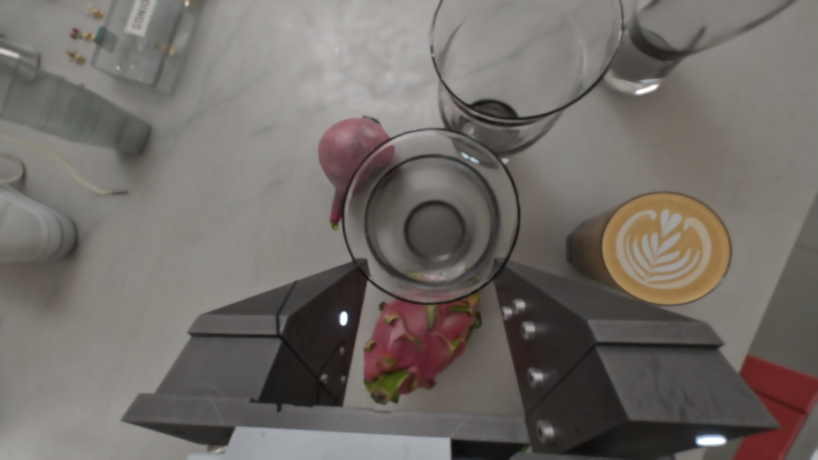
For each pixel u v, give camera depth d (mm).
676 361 56
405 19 294
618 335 59
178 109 334
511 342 120
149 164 337
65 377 340
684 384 53
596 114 259
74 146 357
